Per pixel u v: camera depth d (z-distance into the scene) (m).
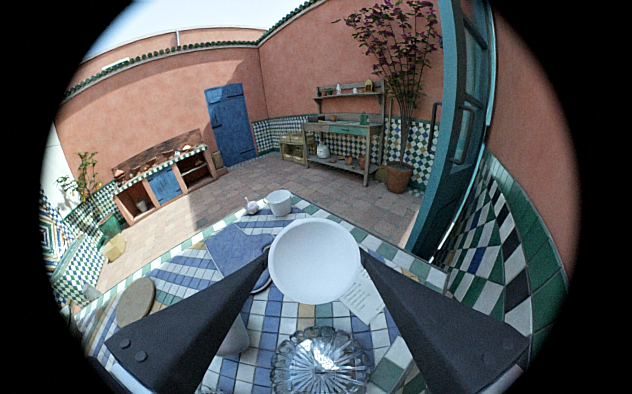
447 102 0.265
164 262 0.387
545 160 0.065
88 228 1.179
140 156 2.052
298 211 0.566
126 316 0.193
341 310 0.272
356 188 2.167
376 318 0.246
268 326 0.253
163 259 0.398
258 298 0.306
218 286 0.070
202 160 2.923
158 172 2.132
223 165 3.374
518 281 0.080
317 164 3.103
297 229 0.145
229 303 0.060
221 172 3.249
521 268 0.084
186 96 2.280
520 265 0.088
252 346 0.217
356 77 1.814
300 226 0.145
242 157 3.895
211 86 2.549
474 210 0.384
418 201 1.765
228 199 2.281
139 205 2.046
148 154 2.178
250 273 0.090
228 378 0.159
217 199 2.329
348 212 1.736
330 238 0.146
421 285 0.062
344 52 1.673
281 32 2.071
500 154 0.243
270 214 0.567
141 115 1.752
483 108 0.321
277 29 2.026
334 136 2.702
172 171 2.336
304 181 2.496
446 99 0.264
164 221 1.955
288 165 3.227
